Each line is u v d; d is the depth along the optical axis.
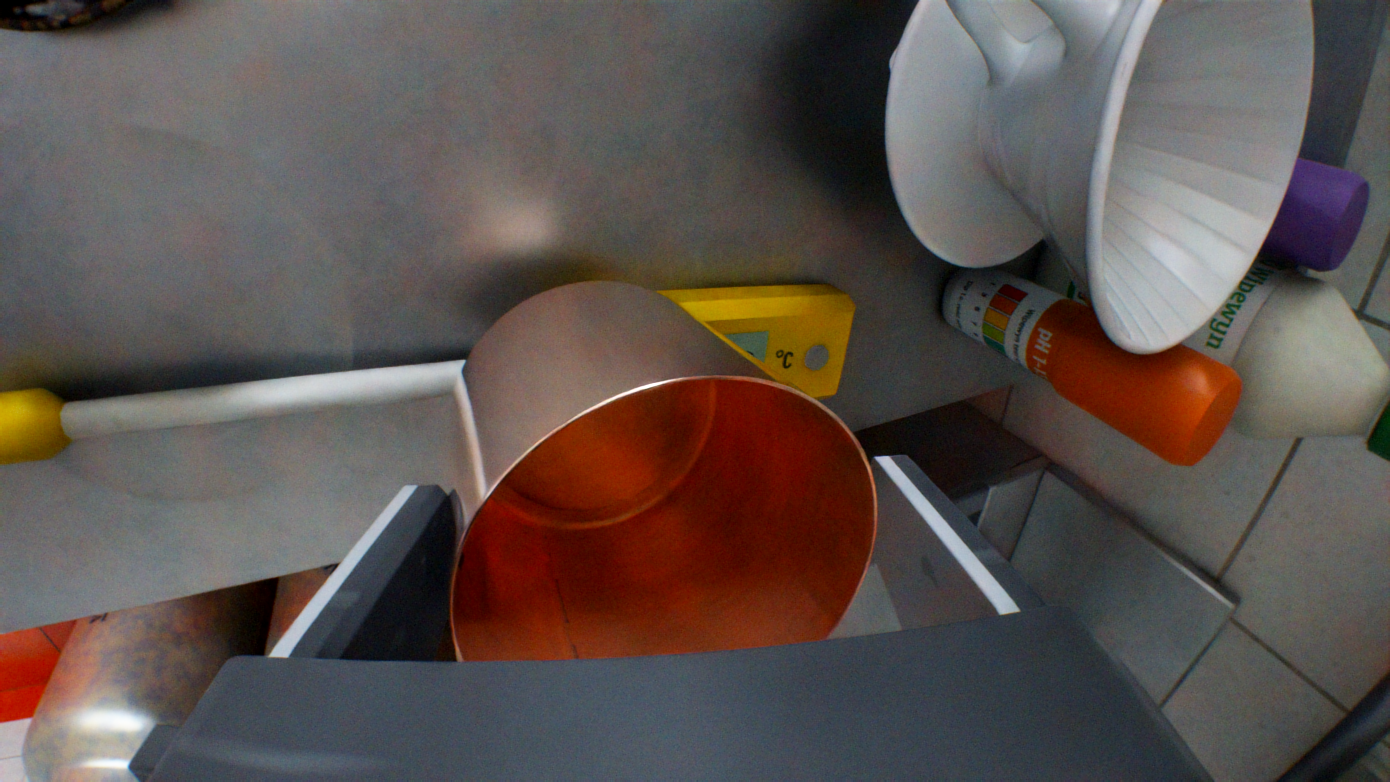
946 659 0.053
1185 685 0.335
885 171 0.219
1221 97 0.148
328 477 0.187
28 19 0.092
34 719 0.597
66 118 0.112
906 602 0.104
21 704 0.920
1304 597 0.260
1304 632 0.260
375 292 0.167
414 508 0.105
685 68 0.173
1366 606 0.228
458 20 0.143
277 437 0.173
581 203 0.181
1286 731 0.269
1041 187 0.138
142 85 0.117
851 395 0.266
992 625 0.056
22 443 0.121
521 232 0.178
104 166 0.121
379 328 0.173
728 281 0.214
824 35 0.185
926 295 0.257
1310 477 0.253
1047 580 0.428
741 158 0.194
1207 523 0.314
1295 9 0.117
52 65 0.105
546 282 0.188
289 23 0.127
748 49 0.178
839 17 0.183
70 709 0.604
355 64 0.138
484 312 0.184
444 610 0.108
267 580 1.096
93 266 0.129
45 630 0.936
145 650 0.729
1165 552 0.332
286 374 0.166
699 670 0.053
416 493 0.111
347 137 0.145
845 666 0.053
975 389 0.303
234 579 0.188
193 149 0.130
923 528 0.096
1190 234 0.164
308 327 0.163
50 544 0.152
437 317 0.179
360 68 0.139
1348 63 0.188
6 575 0.149
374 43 0.137
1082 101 0.113
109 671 0.672
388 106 0.146
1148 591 0.344
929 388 0.287
